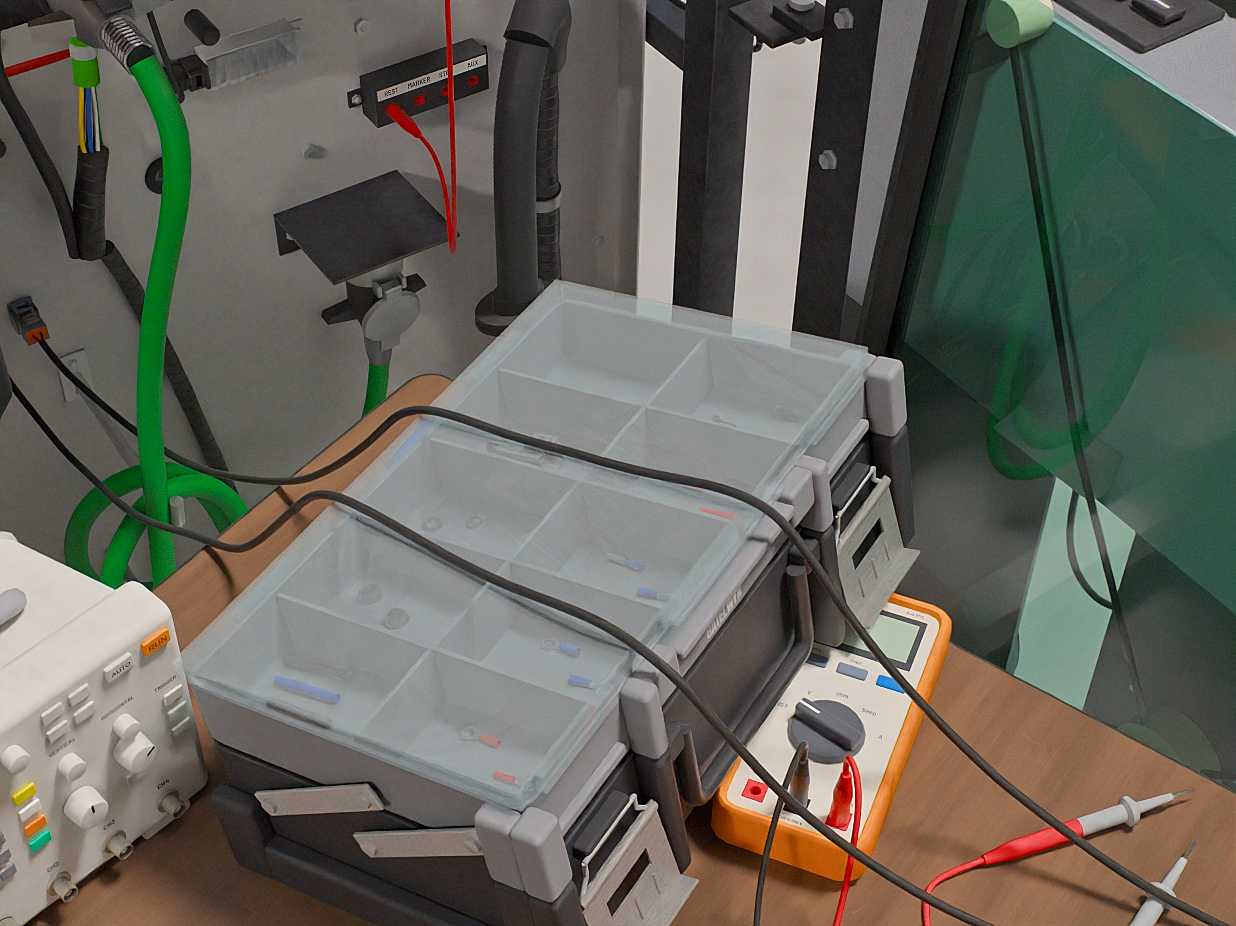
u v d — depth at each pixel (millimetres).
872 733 1077
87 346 1468
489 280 1678
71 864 1009
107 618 961
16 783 942
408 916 967
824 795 1046
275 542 1218
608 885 929
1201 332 1218
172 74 1303
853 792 1048
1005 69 1274
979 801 1083
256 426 1623
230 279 1509
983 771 1026
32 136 1289
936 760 1103
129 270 1419
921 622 1136
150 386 1269
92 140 1312
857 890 1040
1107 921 1028
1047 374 1365
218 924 1019
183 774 1047
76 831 999
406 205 1505
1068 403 1316
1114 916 1030
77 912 1023
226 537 1220
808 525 1050
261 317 1552
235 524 1228
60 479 1533
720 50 1479
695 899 1034
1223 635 1319
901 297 1402
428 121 1528
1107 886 1044
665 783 948
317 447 1681
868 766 1061
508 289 1538
